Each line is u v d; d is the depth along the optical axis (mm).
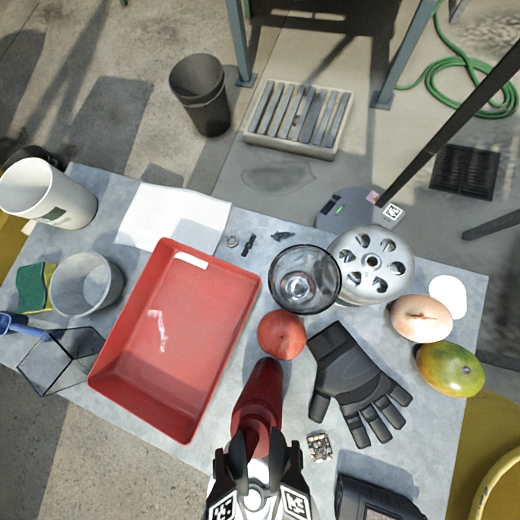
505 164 986
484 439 356
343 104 1078
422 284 350
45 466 957
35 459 969
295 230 396
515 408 411
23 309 401
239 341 366
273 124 1105
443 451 301
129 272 419
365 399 305
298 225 397
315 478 313
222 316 372
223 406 348
